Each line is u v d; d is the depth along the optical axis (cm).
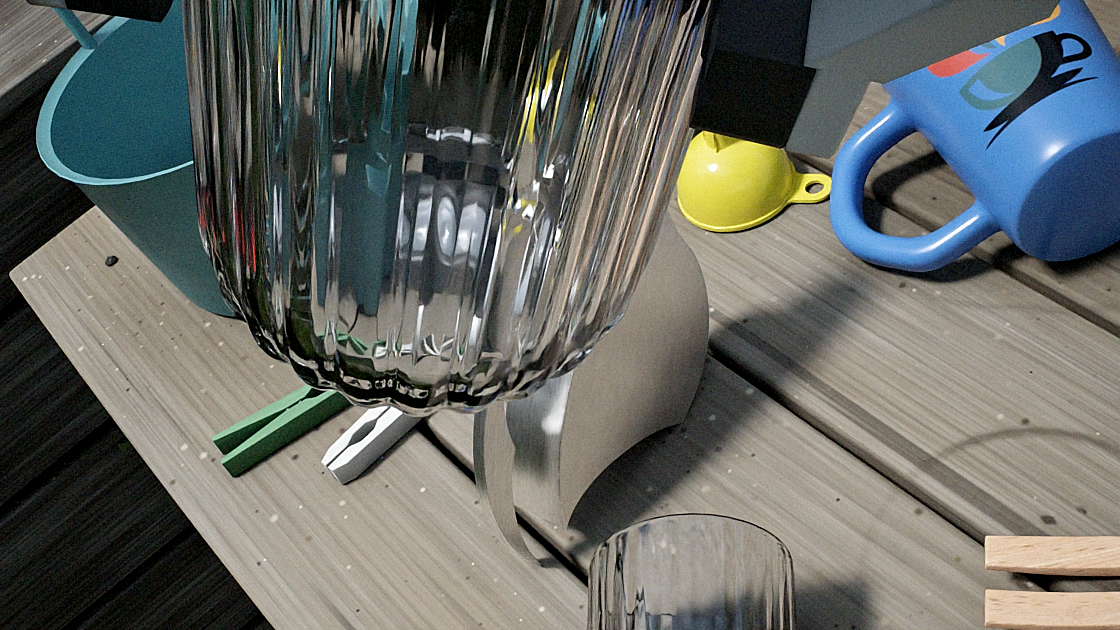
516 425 51.8
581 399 50.7
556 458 50.8
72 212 98.5
